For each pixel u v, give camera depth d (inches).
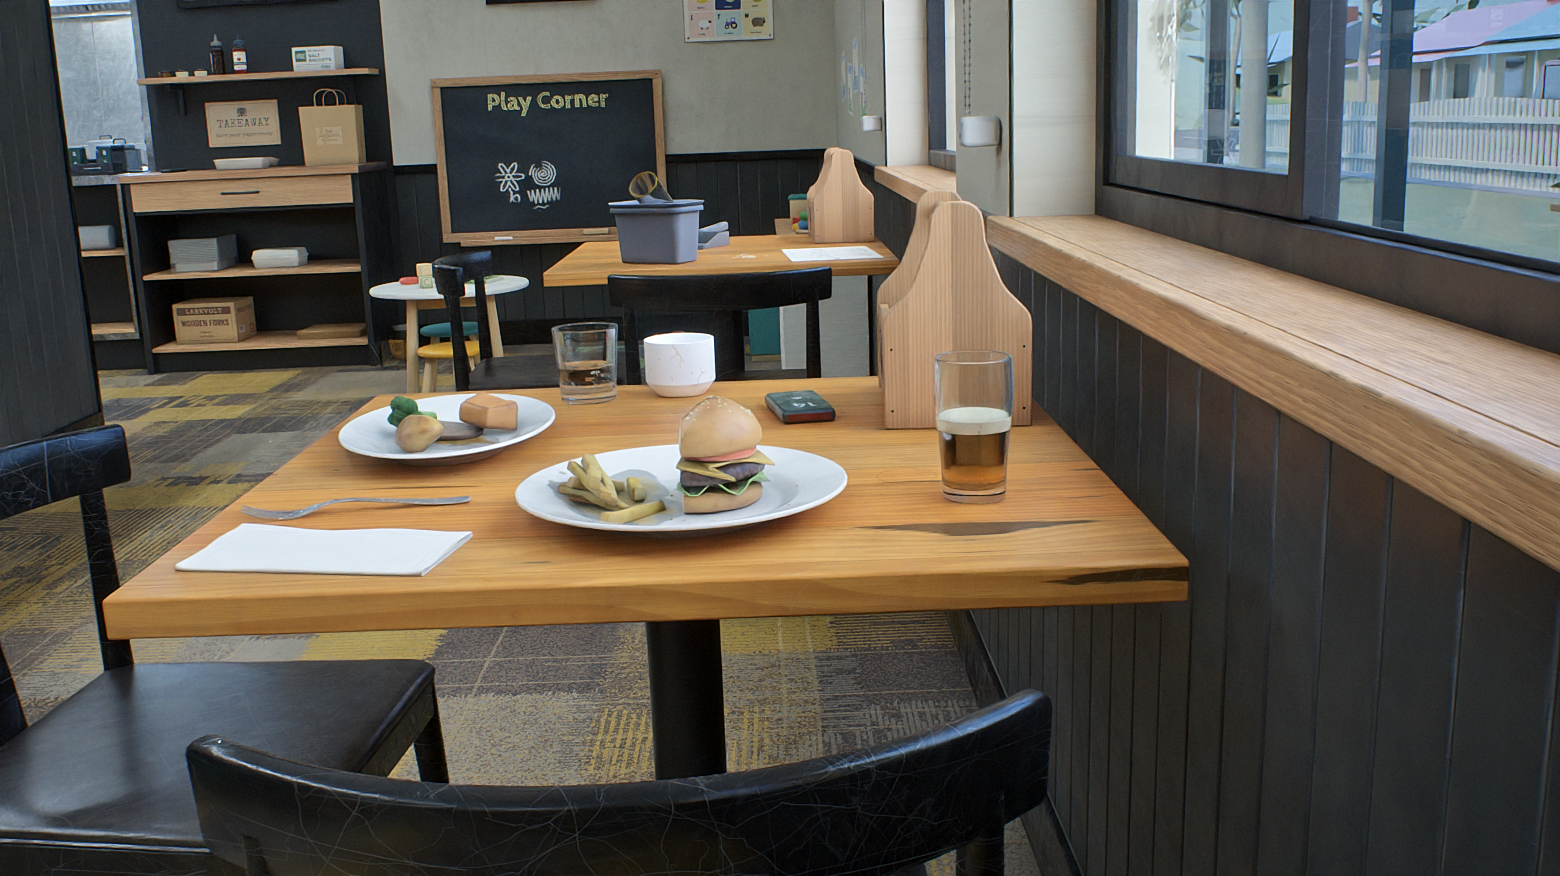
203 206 255.59
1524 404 30.00
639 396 68.83
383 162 270.87
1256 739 44.36
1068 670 73.17
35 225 186.62
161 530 157.82
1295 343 38.45
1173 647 53.49
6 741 59.11
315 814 29.04
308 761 55.62
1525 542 25.58
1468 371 33.77
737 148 273.76
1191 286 50.97
